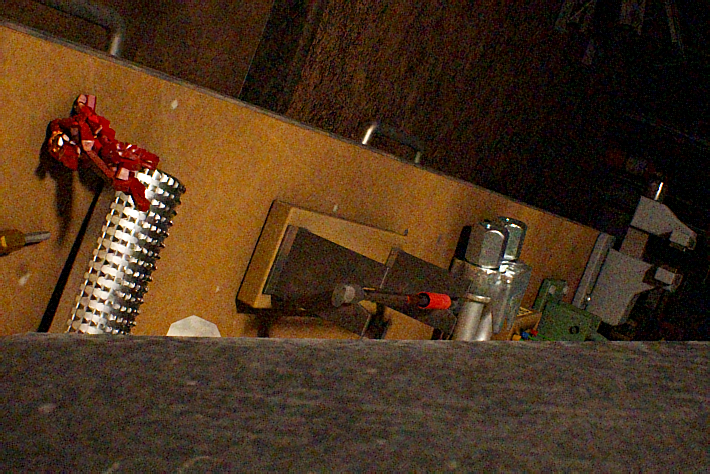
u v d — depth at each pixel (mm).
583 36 4463
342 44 2507
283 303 586
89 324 408
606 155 5785
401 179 713
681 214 10524
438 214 810
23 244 376
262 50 2185
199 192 490
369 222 691
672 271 1434
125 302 417
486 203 915
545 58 4070
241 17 2068
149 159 388
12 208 377
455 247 882
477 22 3258
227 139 494
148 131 435
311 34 2344
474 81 3436
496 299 868
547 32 3966
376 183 677
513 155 4171
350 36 2528
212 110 473
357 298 534
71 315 406
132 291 419
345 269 550
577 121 4929
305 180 585
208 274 527
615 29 4948
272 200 559
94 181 415
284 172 559
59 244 410
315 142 578
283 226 554
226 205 517
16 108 359
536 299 1245
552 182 4933
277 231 555
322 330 690
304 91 2428
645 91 6232
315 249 558
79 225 417
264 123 520
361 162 643
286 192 569
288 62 2301
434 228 815
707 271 6177
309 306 556
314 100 2489
